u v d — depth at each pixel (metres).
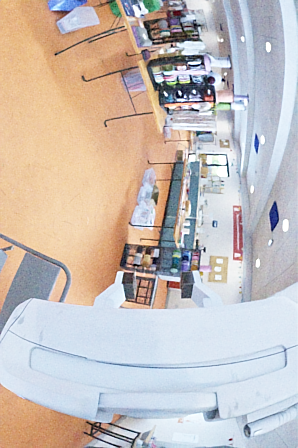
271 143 3.224
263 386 0.055
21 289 0.525
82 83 1.473
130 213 3.043
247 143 6.201
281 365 0.064
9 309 0.474
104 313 0.105
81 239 1.885
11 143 0.943
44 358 0.074
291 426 0.799
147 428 2.401
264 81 3.128
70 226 1.706
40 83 0.991
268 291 3.861
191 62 1.096
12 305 0.485
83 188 1.849
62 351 0.079
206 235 6.976
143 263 2.767
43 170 1.299
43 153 1.263
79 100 1.514
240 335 0.086
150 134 3.669
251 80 3.875
